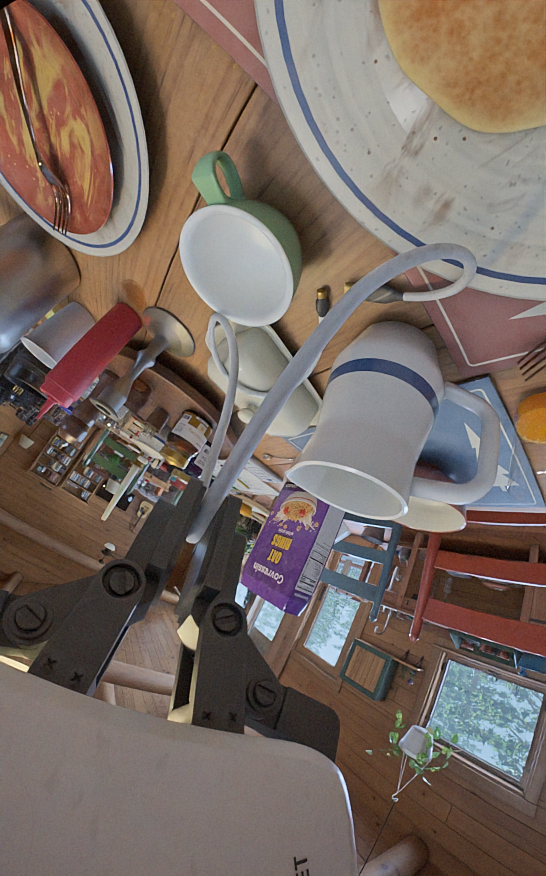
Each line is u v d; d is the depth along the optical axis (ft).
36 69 0.324
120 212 0.668
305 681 10.782
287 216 0.585
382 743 7.188
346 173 0.401
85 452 21.582
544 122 0.220
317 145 0.372
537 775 4.072
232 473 0.288
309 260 0.672
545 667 4.717
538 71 0.175
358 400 0.593
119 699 9.629
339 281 0.691
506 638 1.696
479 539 7.834
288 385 0.284
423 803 5.240
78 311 1.320
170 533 0.243
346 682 9.560
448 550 10.044
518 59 0.176
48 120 0.437
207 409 1.518
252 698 0.186
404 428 0.567
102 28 0.253
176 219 0.691
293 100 0.318
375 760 6.926
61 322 1.255
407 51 0.218
